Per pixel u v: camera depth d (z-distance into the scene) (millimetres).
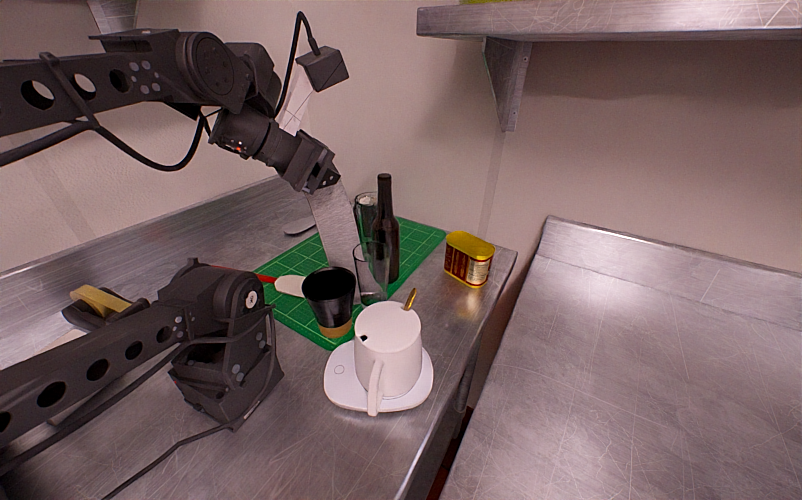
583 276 644
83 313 486
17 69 168
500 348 486
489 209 747
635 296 592
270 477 336
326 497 321
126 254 607
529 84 583
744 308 546
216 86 289
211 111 688
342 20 724
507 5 342
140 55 232
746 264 518
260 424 383
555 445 366
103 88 210
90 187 551
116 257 594
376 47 711
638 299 585
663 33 313
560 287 613
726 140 478
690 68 463
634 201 581
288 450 359
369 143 851
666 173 536
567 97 561
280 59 795
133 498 319
